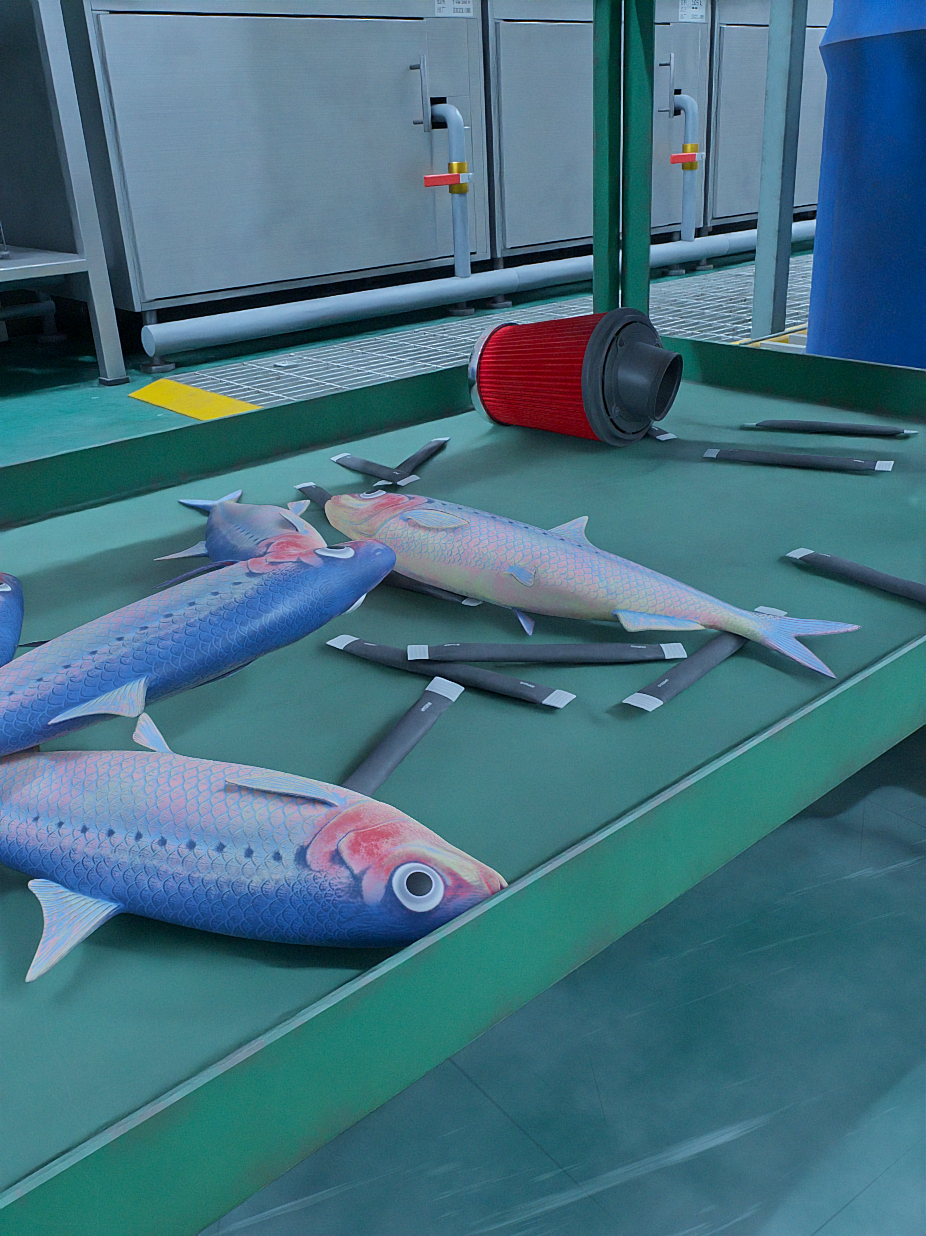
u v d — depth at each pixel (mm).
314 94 2042
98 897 289
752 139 2896
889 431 700
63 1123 242
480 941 251
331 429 755
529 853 323
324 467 706
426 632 468
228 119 1948
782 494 612
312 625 361
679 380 709
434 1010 247
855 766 356
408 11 2136
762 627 432
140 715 328
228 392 1775
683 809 293
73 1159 193
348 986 228
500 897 252
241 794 294
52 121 1978
